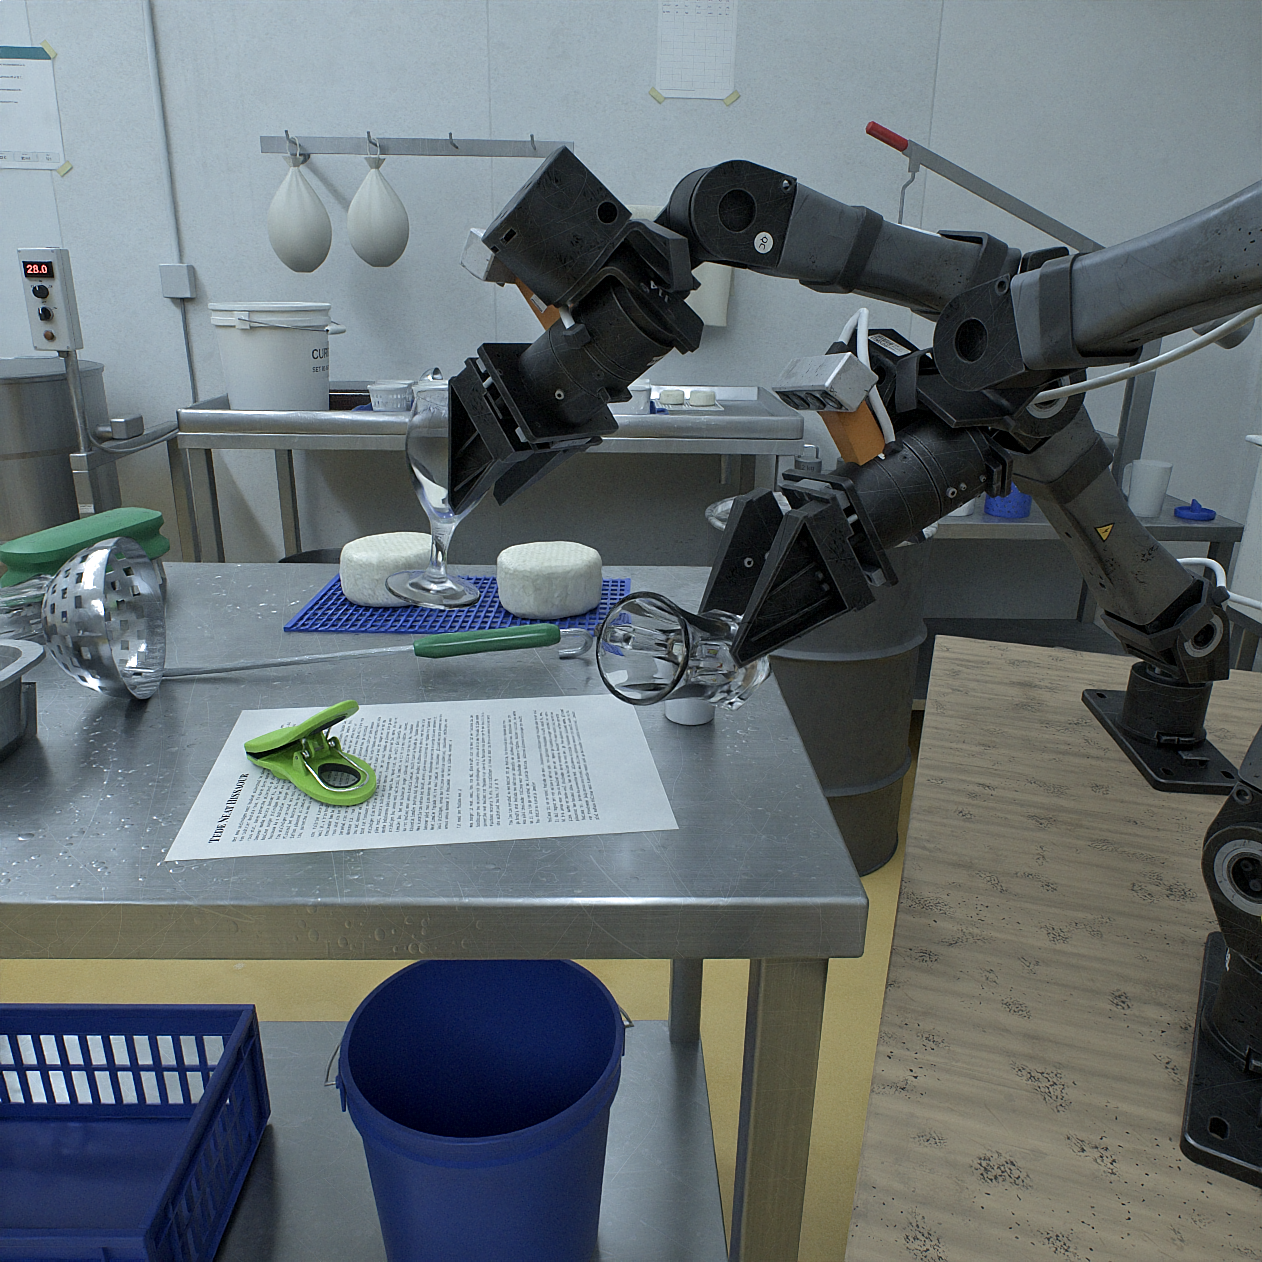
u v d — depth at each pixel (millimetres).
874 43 2646
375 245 2506
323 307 2304
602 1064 1041
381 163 2500
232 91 2642
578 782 661
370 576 969
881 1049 520
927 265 644
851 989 1787
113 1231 858
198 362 2876
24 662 670
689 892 545
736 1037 1669
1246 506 3025
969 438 614
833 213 618
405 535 1038
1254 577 2017
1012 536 2373
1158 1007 552
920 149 2400
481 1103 1144
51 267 2132
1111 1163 453
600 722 750
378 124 2680
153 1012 1122
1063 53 2665
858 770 2027
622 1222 1068
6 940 535
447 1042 1107
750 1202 634
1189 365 2956
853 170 2751
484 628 943
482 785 654
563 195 581
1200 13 2640
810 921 545
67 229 2745
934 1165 451
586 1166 941
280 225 2471
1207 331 2546
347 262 2796
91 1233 856
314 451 2972
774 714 769
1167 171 2772
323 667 844
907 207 2787
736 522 662
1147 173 2773
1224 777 792
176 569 1111
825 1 2610
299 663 827
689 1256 1032
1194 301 466
